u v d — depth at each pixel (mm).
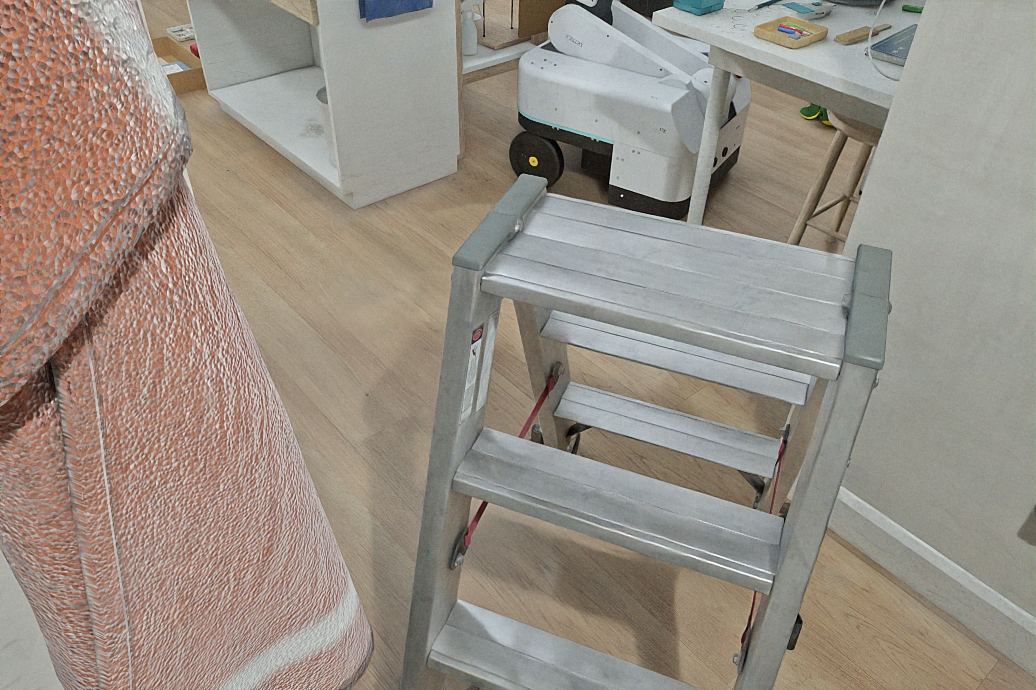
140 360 303
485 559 1460
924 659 1328
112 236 262
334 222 2333
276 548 411
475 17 2830
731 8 1567
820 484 768
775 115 2960
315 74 2977
